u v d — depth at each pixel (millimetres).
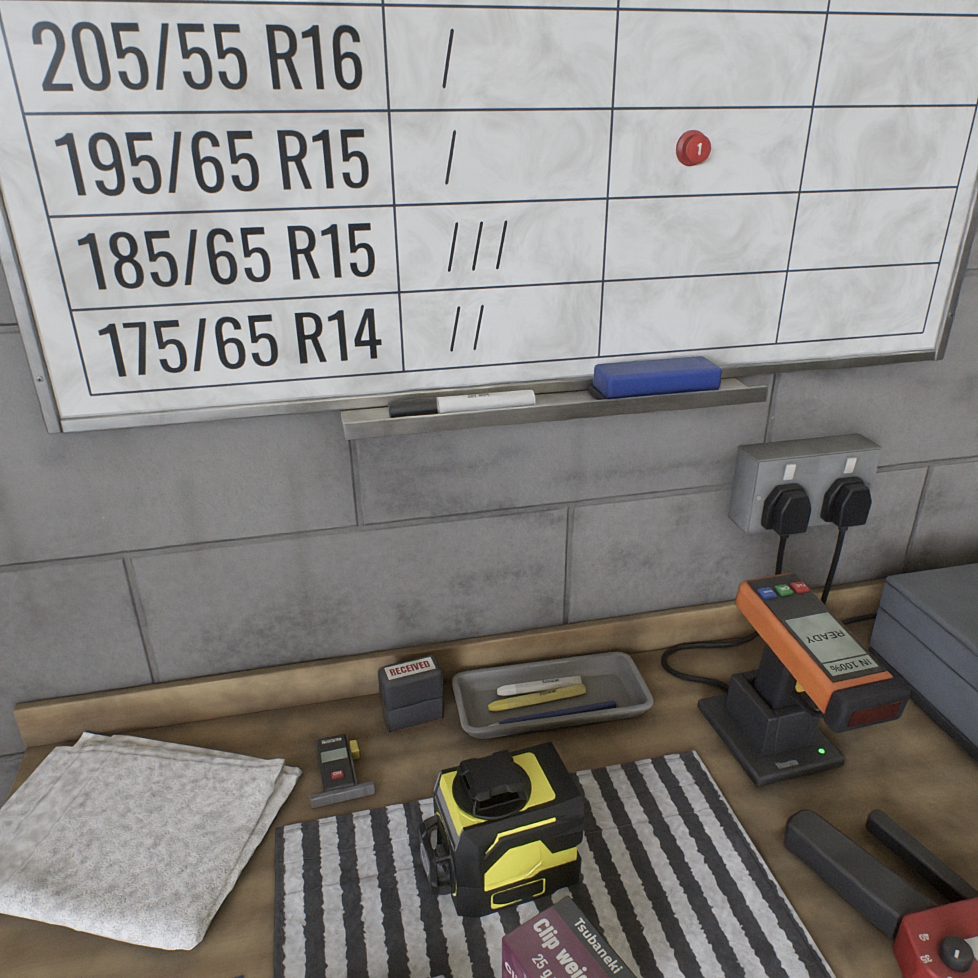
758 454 863
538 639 921
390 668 839
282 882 685
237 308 690
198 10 592
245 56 612
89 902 651
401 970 617
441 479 820
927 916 617
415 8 623
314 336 715
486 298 736
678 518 909
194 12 592
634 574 930
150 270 661
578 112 684
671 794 769
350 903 667
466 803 637
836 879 668
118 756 797
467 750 825
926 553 1023
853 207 780
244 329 699
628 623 941
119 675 833
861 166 763
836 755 798
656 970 616
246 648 854
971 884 685
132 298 667
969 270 855
